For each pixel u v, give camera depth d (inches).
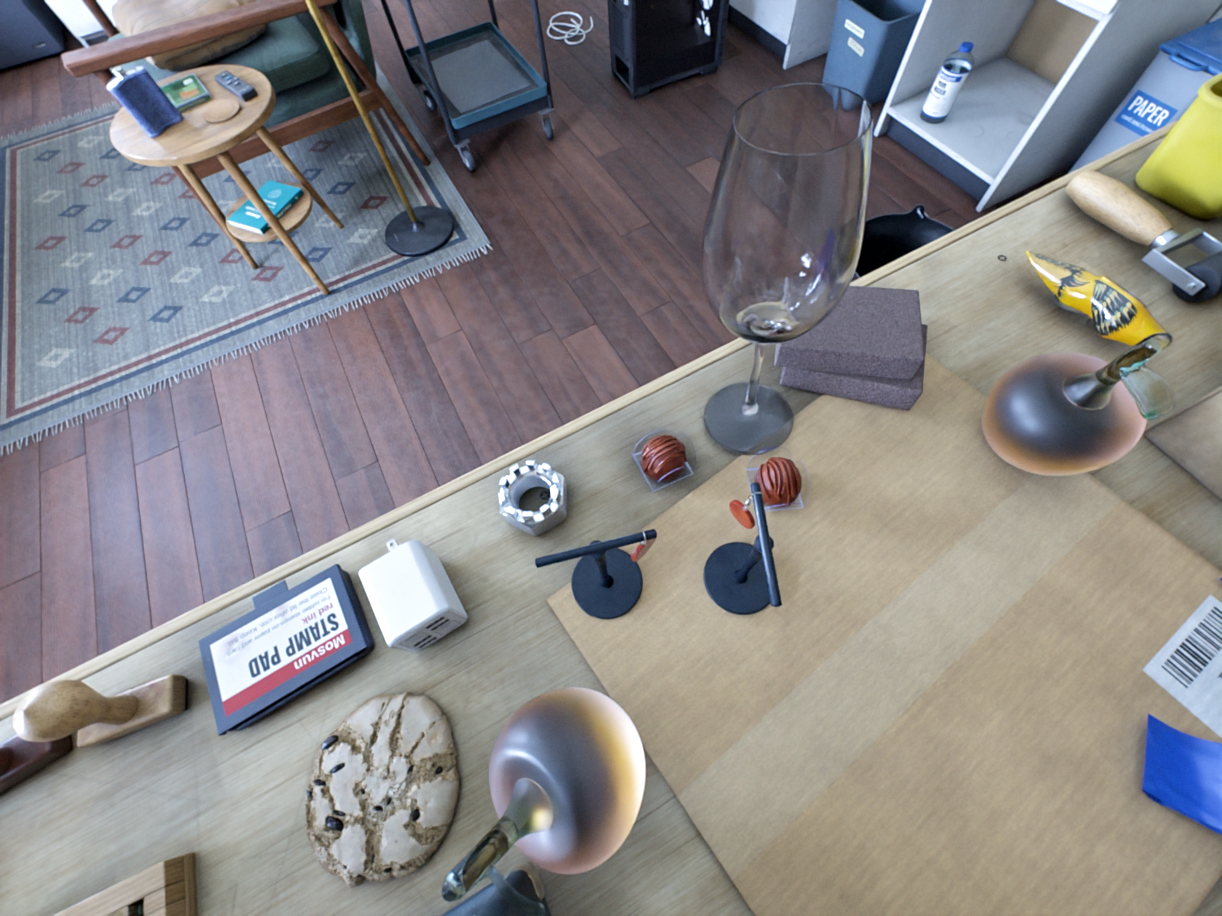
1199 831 11.01
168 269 73.15
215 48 62.23
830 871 11.08
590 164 78.15
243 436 59.83
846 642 13.09
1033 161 64.66
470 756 12.63
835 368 15.38
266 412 61.18
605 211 73.24
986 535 14.08
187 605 51.20
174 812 12.50
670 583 14.03
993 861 10.99
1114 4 48.29
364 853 11.48
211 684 13.13
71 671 14.17
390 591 12.70
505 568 14.68
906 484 14.87
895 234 58.95
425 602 12.52
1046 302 17.67
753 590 13.64
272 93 54.55
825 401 16.28
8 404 63.89
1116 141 60.32
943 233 56.43
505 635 13.85
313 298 68.85
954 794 11.55
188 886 11.63
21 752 12.70
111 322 69.15
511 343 63.55
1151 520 13.98
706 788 11.88
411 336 65.06
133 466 58.93
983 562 13.76
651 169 76.72
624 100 85.01
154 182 82.53
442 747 12.42
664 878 11.34
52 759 12.96
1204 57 52.03
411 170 79.89
